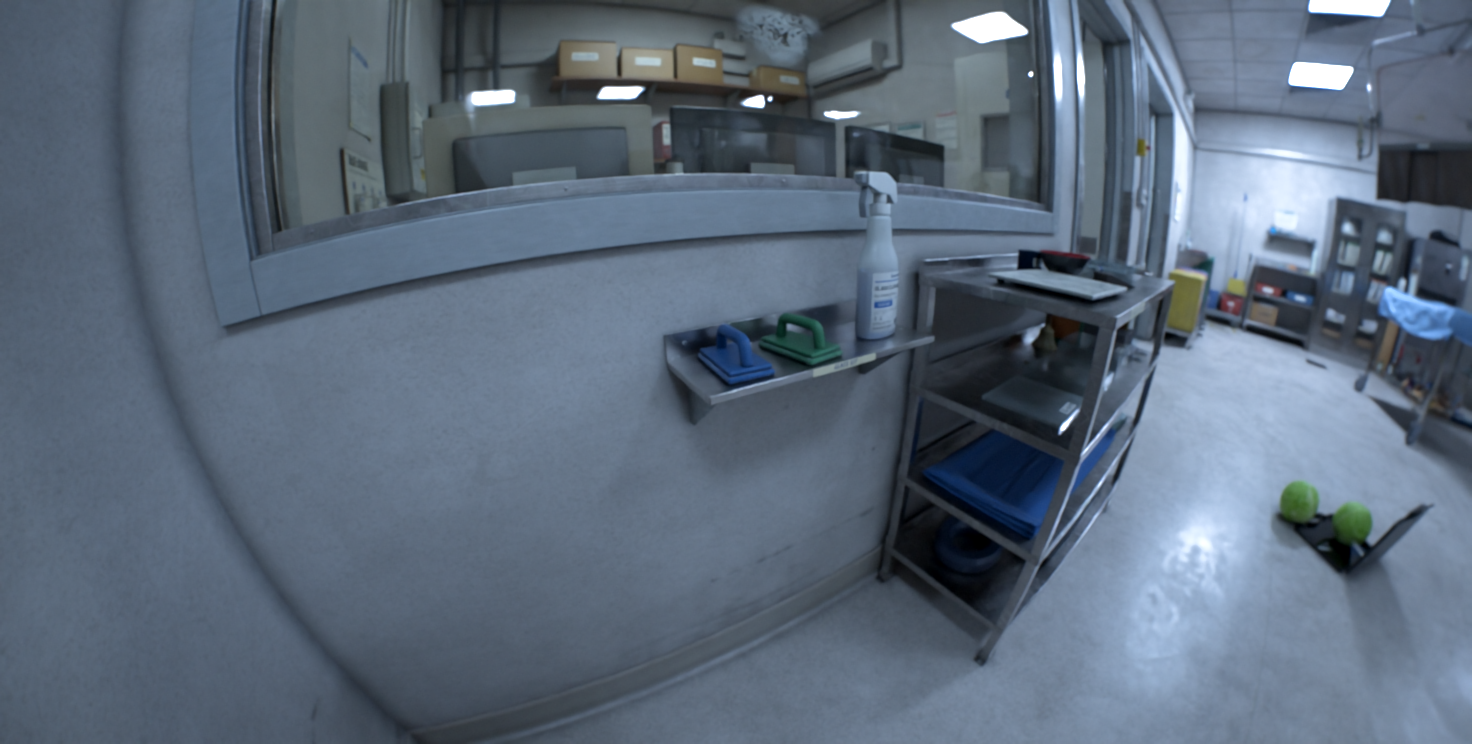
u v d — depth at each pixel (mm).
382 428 415
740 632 886
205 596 207
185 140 183
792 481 816
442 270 407
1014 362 980
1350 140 1605
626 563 668
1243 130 2820
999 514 772
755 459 749
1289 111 2137
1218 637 602
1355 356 1926
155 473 185
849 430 861
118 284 150
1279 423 1432
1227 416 1626
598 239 496
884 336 672
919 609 973
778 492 805
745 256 624
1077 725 564
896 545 1043
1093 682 646
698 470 691
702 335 620
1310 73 1348
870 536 1042
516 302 475
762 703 758
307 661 343
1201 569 825
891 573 1081
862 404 859
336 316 355
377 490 424
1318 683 321
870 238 628
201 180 207
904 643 879
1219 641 591
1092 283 666
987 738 603
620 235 509
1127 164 1654
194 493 242
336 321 356
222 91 191
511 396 501
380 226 360
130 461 151
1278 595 607
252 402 306
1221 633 608
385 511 434
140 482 160
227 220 241
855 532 996
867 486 959
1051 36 917
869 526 1022
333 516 391
